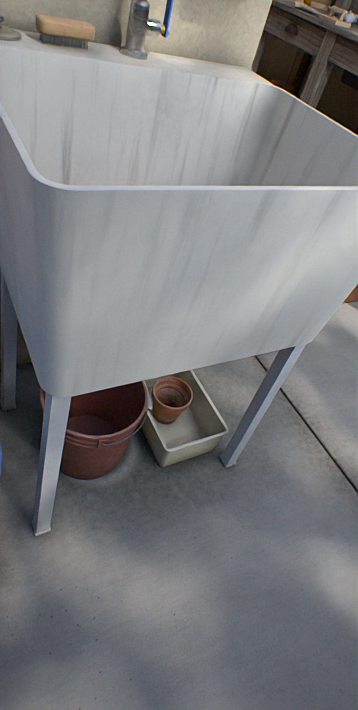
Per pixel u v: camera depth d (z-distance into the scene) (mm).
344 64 1975
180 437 1249
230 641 916
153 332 595
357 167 739
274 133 891
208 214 470
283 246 572
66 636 857
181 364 696
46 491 844
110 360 602
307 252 606
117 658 851
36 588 903
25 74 673
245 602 976
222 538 1069
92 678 821
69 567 945
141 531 1036
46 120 730
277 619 967
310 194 516
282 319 726
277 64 3076
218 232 498
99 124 774
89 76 715
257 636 934
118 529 1027
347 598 1035
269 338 759
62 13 741
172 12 813
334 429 1412
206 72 819
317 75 2099
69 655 837
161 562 996
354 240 635
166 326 597
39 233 419
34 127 729
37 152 758
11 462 1084
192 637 905
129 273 487
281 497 1189
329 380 1577
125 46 772
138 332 580
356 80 2034
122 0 765
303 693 882
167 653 875
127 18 788
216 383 1438
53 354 550
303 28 2140
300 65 2814
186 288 552
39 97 703
